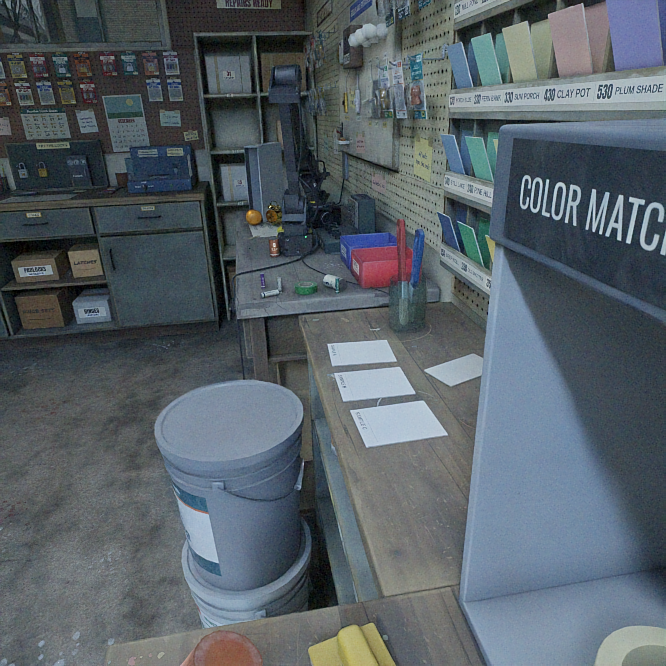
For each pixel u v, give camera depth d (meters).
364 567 0.883
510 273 0.355
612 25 0.569
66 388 2.786
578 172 0.253
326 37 2.497
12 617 1.510
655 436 0.440
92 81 3.204
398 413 0.811
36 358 3.148
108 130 3.345
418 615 0.489
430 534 0.582
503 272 0.353
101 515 1.887
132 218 3.027
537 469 0.433
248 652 0.397
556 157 0.269
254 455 0.969
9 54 3.096
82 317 3.345
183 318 3.323
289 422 1.073
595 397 0.412
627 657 0.404
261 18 3.238
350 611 0.496
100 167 3.374
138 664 0.454
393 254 1.511
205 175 3.572
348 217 2.312
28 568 1.674
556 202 0.273
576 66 0.655
